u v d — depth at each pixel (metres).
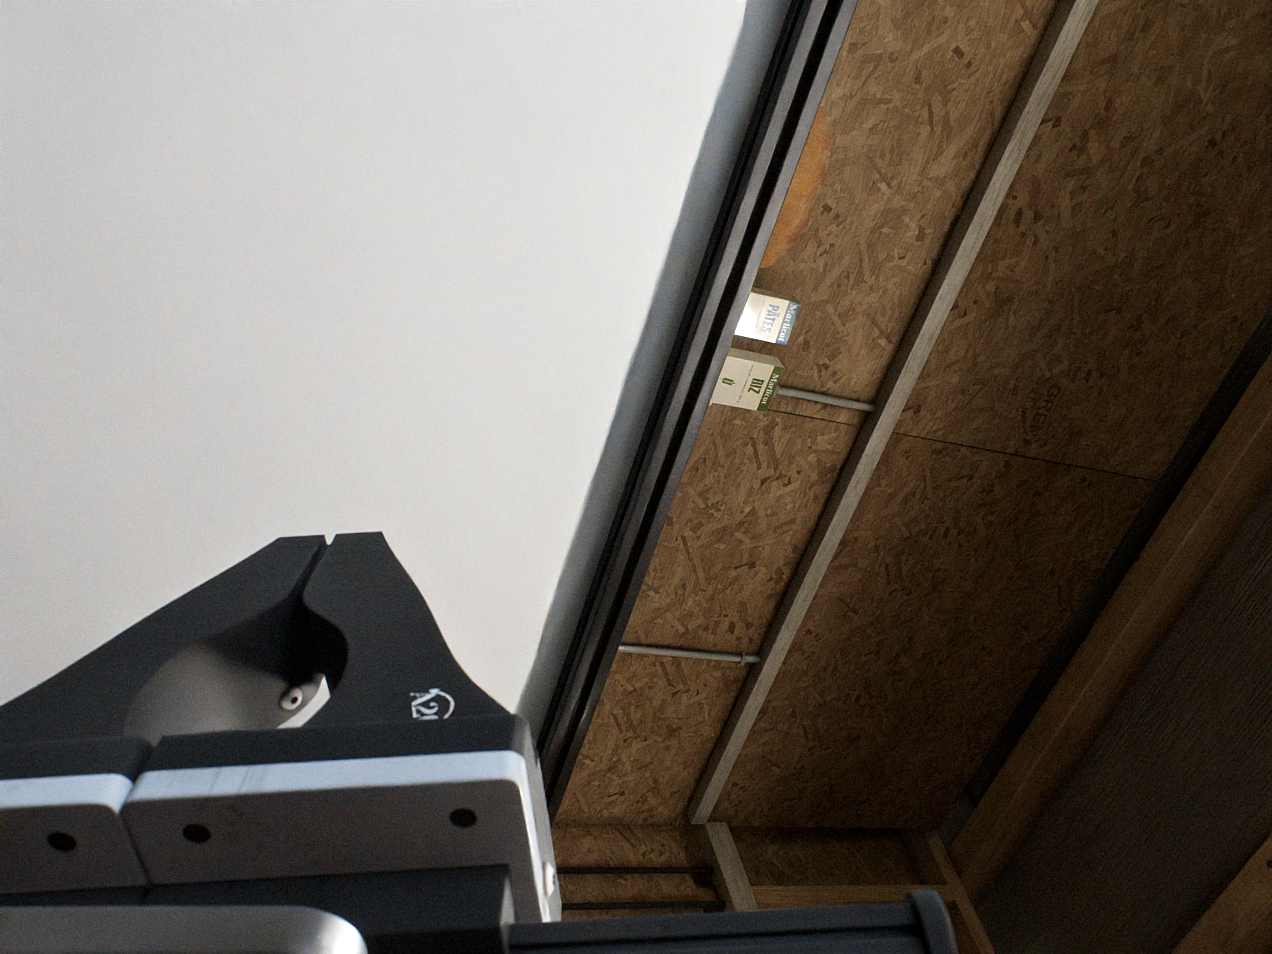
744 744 2.366
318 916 0.096
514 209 0.866
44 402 0.852
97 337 0.835
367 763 0.110
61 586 0.944
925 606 2.269
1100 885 2.306
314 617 0.156
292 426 0.918
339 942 0.096
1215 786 2.071
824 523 2.037
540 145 0.844
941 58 1.608
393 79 0.790
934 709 2.471
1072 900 2.378
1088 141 1.751
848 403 1.899
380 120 0.803
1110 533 2.292
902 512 2.102
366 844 0.111
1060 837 2.465
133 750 0.114
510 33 0.793
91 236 0.795
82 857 0.111
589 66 0.821
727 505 1.978
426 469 0.975
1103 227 1.852
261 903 0.110
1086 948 2.311
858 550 2.128
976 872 2.636
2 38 0.714
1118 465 2.184
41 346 0.828
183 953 0.092
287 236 0.831
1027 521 2.206
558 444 0.998
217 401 0.889
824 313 1.802
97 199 0.782
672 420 0.969
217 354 0.867
